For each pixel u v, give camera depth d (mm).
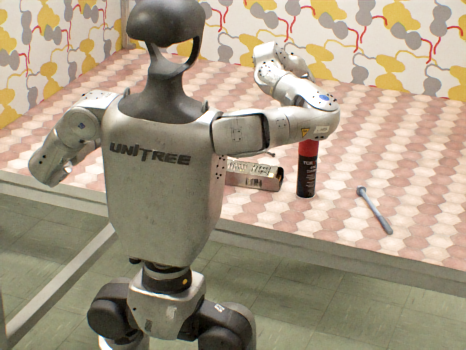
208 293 3009
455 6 2425
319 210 1966
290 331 2841
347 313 2932
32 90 2391
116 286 1788
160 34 1431
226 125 1510
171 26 1430
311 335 2826
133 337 1845
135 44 2827
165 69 1541
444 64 2504
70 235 3307
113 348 1853
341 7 2539
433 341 2816
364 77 2604
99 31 2675
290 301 2982
